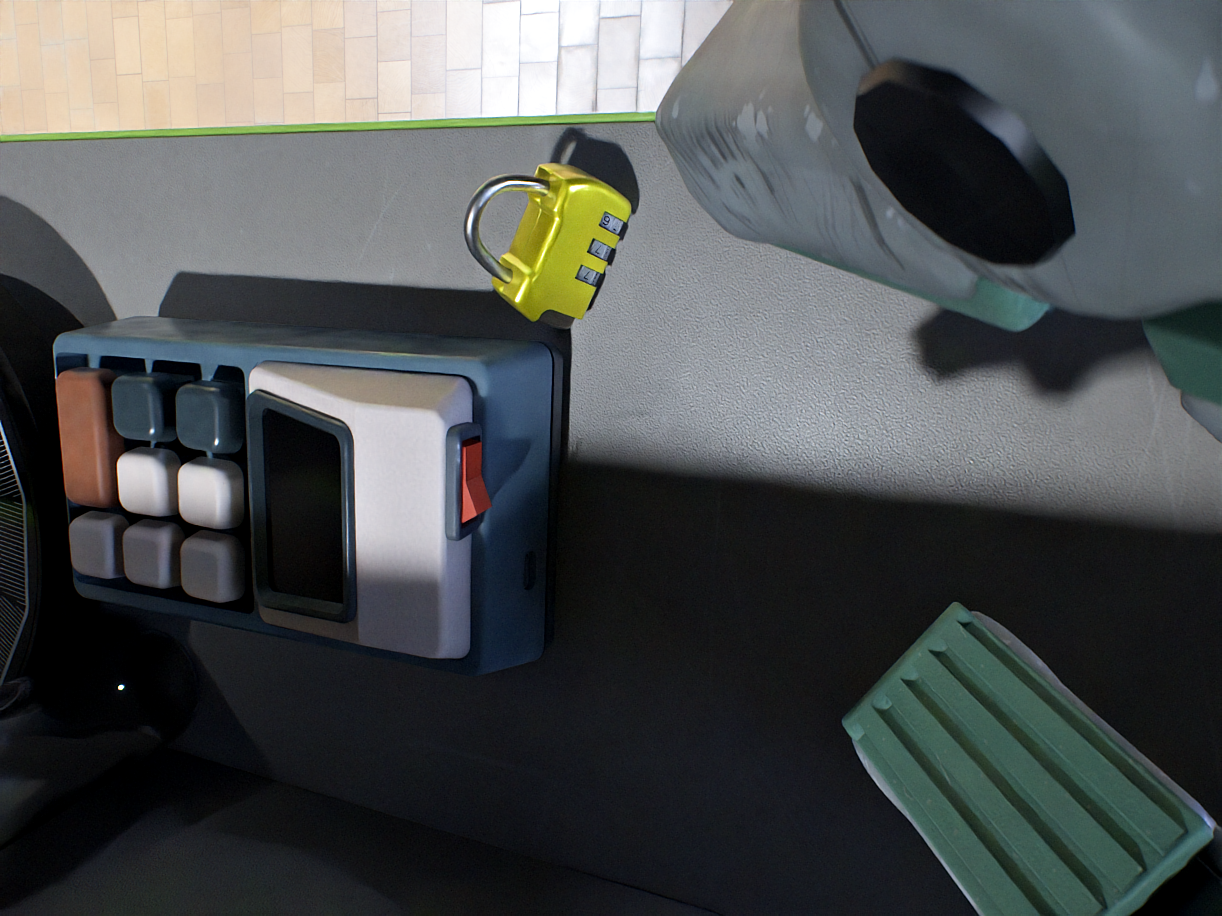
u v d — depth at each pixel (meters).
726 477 0.174
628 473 0.182
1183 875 0.061
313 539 0.166
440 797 0.216
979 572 0.160
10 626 0.213
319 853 0.207
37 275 0.236
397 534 0.153
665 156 0.168
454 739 0.212
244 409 0.180
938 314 0.155
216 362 0.175
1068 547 0.153
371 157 0.191
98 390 0.181
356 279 0.199
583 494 0.187
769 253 0.164
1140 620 0.151
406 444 0.150
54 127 1.157
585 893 0.198
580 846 0.203
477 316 0.189
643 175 0.170
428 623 0.155
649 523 0.182
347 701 0.222
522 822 0.208
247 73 1.029
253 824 0.217
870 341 0.160
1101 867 0.061
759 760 0.183
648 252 0.172
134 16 1.076
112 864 0.199
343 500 0.154
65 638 0.222
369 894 0.194
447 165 0.185
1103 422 0.148
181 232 0.215
